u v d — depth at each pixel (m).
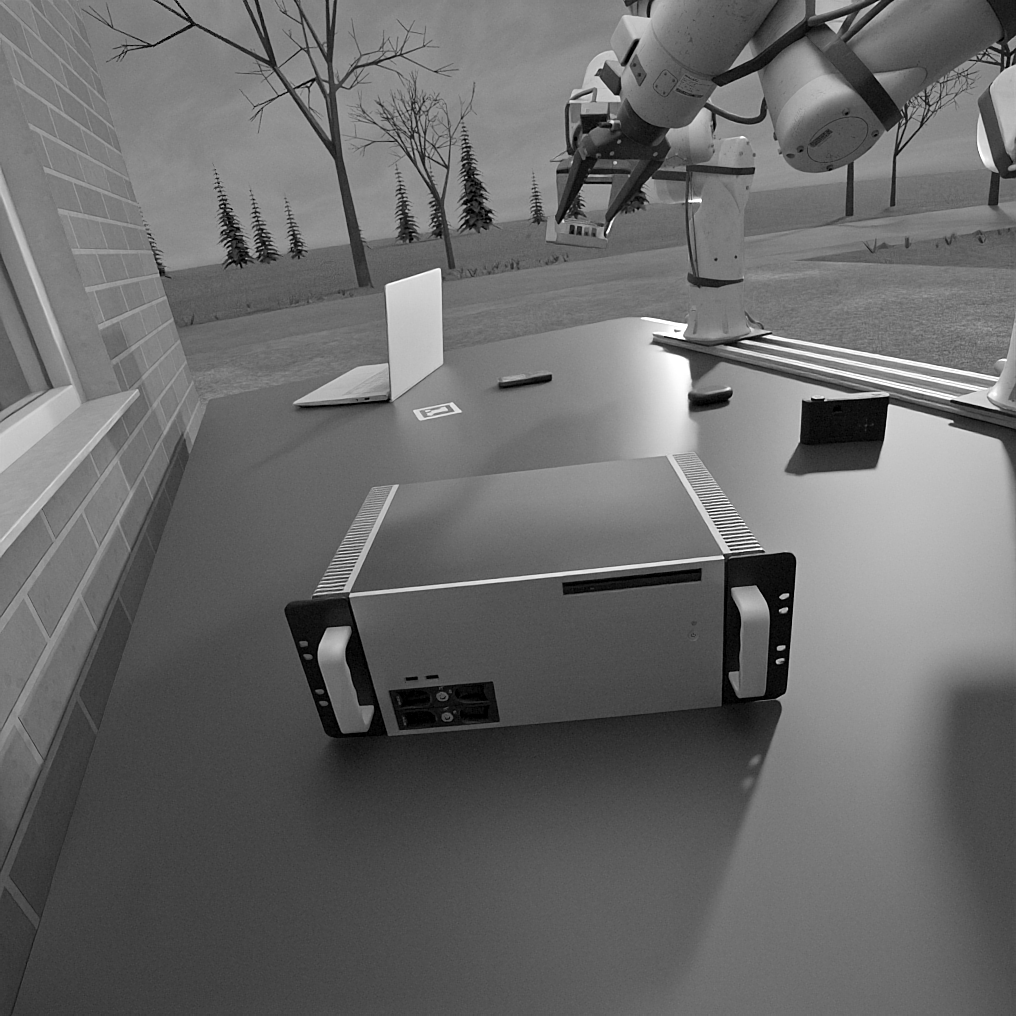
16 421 0.850
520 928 0.329
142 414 1.281
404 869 0.369
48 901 0.371
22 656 0.591
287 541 0.808
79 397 1.110
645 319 1.998
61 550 0.740
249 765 0.459
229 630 0.631
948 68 0.528
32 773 0.552
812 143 0.585
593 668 0.444
